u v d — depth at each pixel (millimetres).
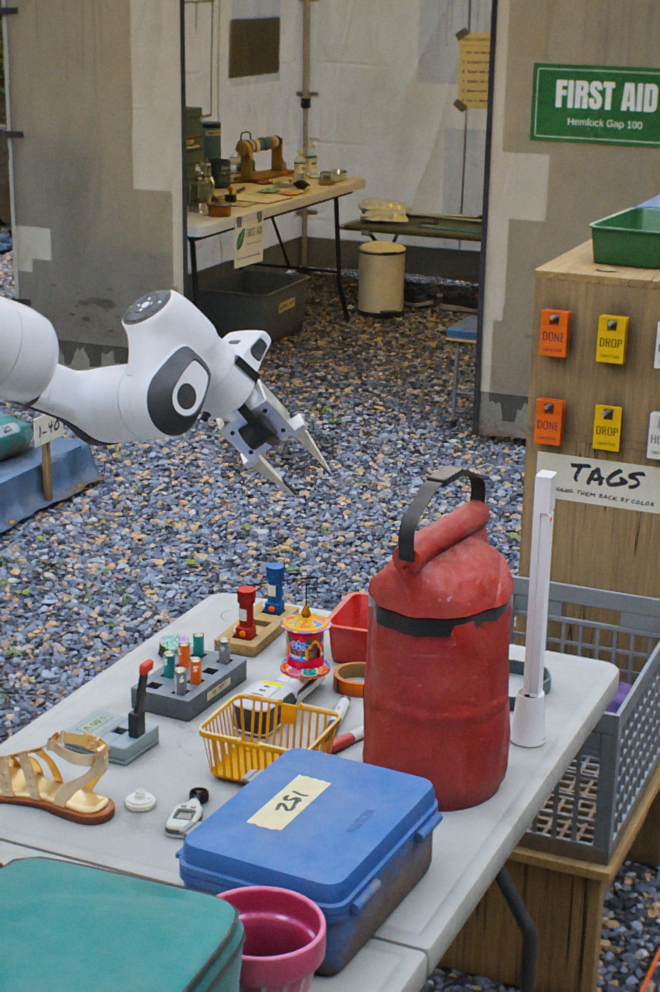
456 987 3096
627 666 3567
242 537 5470
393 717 2224
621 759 2944
